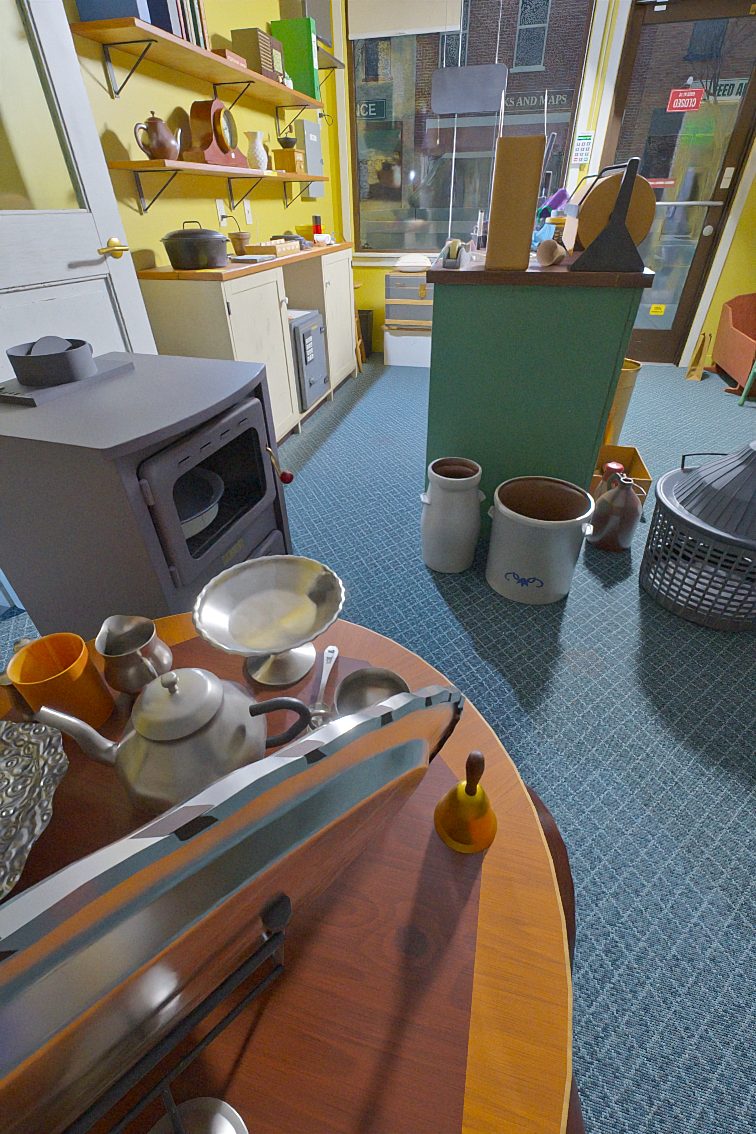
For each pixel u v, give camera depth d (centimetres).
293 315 280.7
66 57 141.7
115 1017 11.2
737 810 110.0
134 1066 17.3
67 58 142.0
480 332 155.1
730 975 86.7
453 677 141.6
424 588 174.3
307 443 280.4
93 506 75.3
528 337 152.6
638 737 125.1
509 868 46.8
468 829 46.9
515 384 161.6
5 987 7.9
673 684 138.6
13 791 47.0
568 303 144.7
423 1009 38.7
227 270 197.8
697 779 115.9
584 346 150.2
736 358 338.7
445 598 169.7
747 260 349.4
